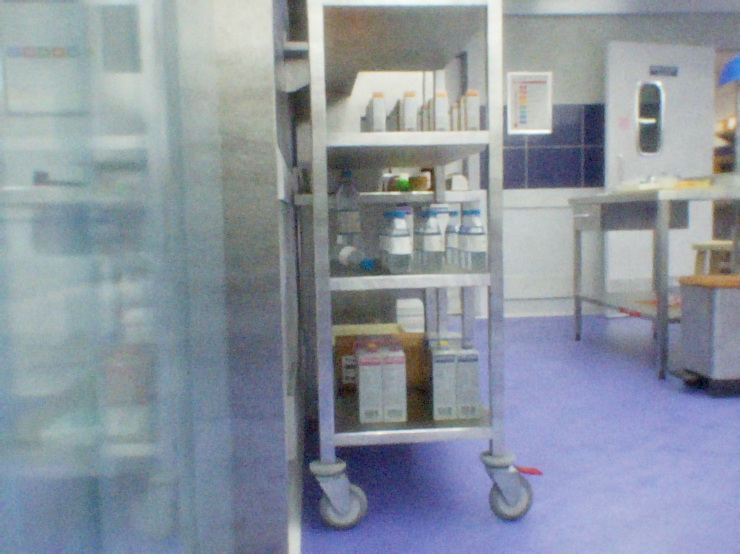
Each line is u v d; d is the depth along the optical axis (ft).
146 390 7.776
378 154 6.898
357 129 12.400
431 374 6.620
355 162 7.827
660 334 11.622
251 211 5.221
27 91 11.402
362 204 9.277
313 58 5.963
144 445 6.676
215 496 5.351
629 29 19.022
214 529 5.368
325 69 8.481
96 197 5.943
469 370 6.528
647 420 9.449
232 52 5.131
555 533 6.180
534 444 8.556
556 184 19.172
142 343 9.301
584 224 14.527
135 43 11.486
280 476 5.377
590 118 19.114
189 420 5.296
